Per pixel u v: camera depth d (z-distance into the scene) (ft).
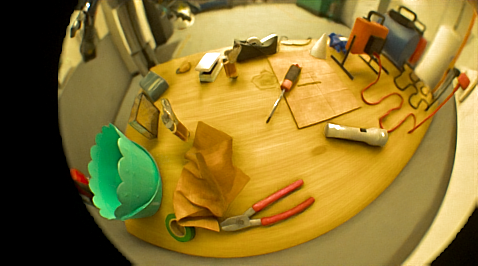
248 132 0.859
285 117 0.966
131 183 0.225
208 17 11.716
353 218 0.470
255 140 0.827
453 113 0.456
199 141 0.682
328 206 0.561
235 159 0.726
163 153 0.632
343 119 0.992
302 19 11.998
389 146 0.826
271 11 13.326
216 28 9.184
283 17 11.820
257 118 0.938
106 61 2.155
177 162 0.625
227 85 1.123
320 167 0.735
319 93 1.136
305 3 14.759
